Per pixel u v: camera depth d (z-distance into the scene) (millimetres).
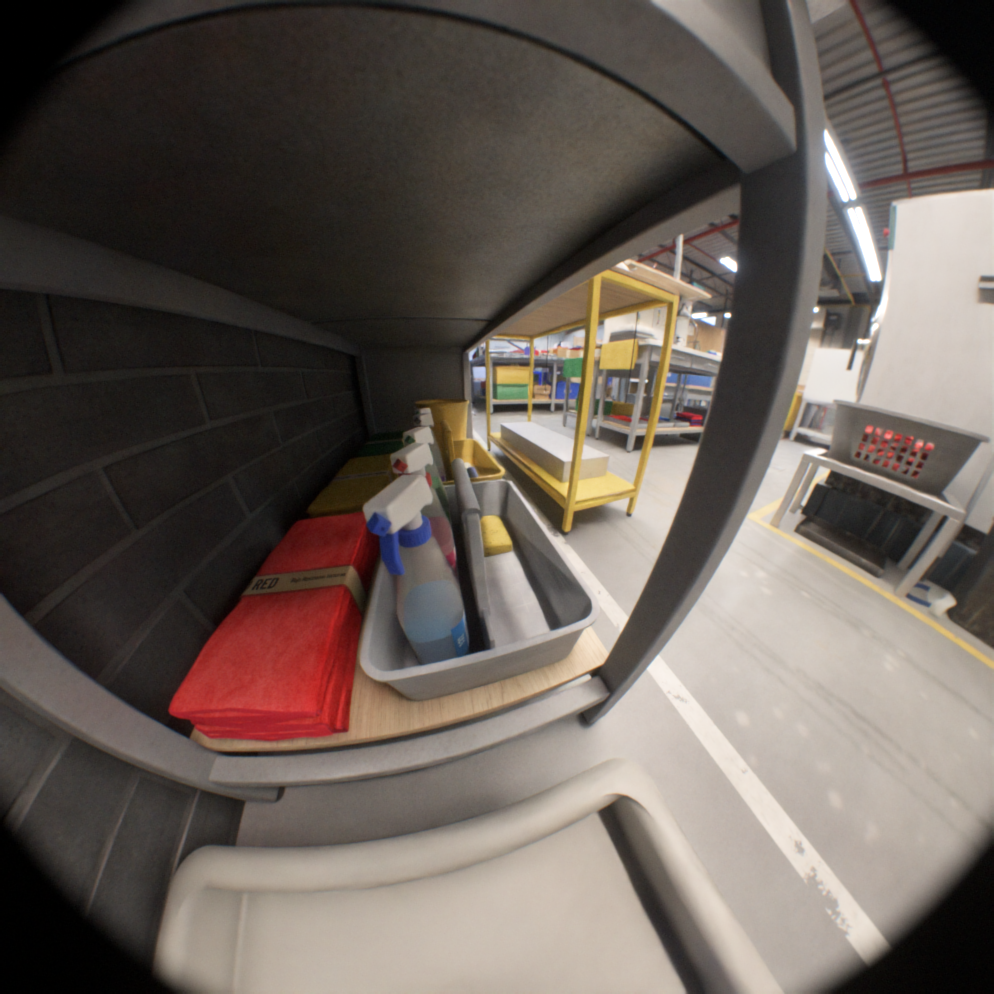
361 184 126
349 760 180
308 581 301
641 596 213
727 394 123
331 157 95
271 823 153
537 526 420
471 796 241
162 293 155
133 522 163
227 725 138
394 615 300
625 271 532
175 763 94
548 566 381
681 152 89
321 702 177
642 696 369
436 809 222
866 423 506
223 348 318
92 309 97
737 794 190
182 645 189
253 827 139
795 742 222
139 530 169
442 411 981
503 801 237
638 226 154
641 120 75
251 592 266
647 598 205
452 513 580
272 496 464
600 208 164
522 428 1473
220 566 290
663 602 186
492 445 1982
